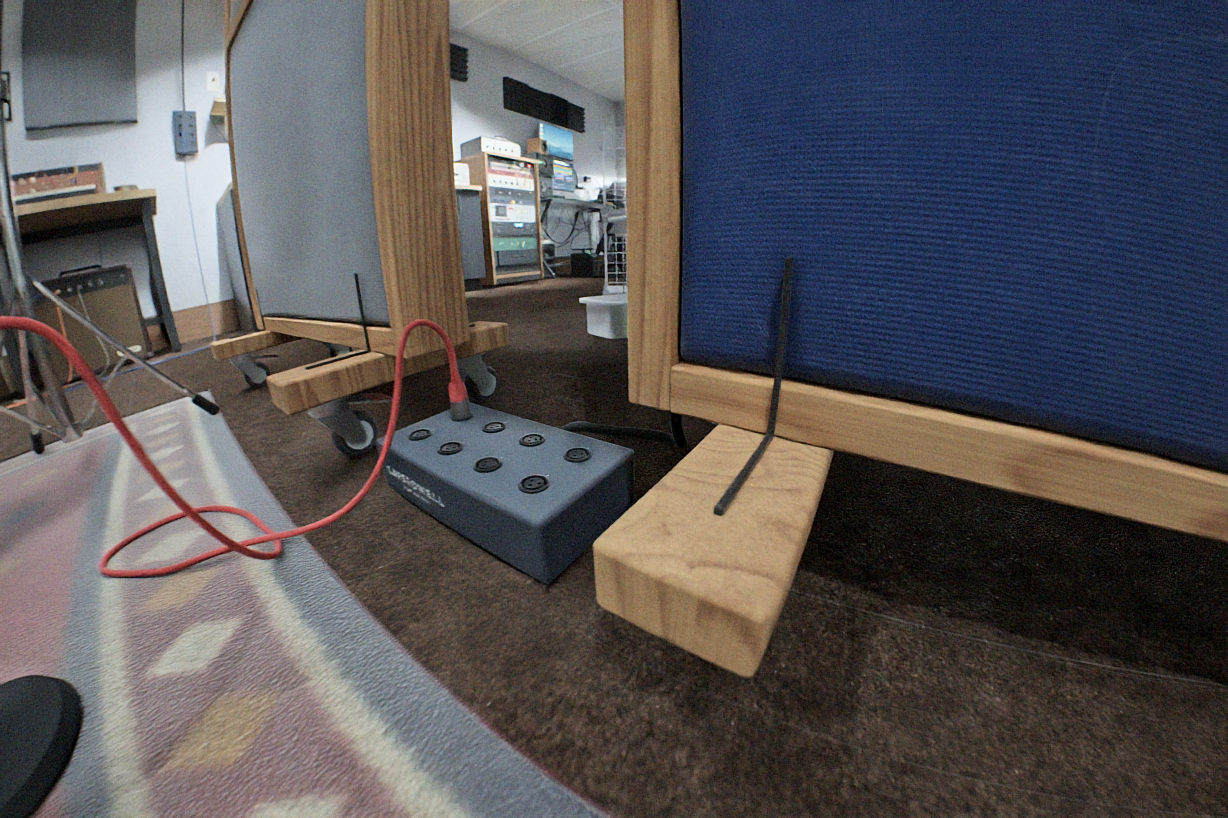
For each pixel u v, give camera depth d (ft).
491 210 9.066
